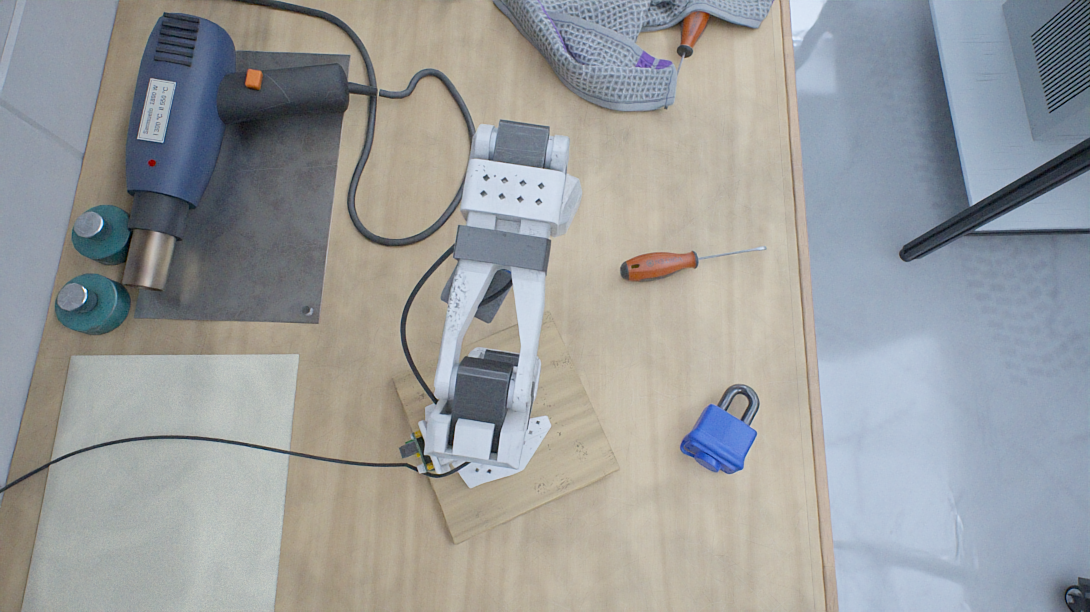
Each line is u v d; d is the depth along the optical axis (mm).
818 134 1669
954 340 1534
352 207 629
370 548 557
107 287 590
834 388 1501
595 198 643
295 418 584
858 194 1627
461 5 699
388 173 647
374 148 654
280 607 544
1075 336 1541
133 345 599
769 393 596
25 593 540
